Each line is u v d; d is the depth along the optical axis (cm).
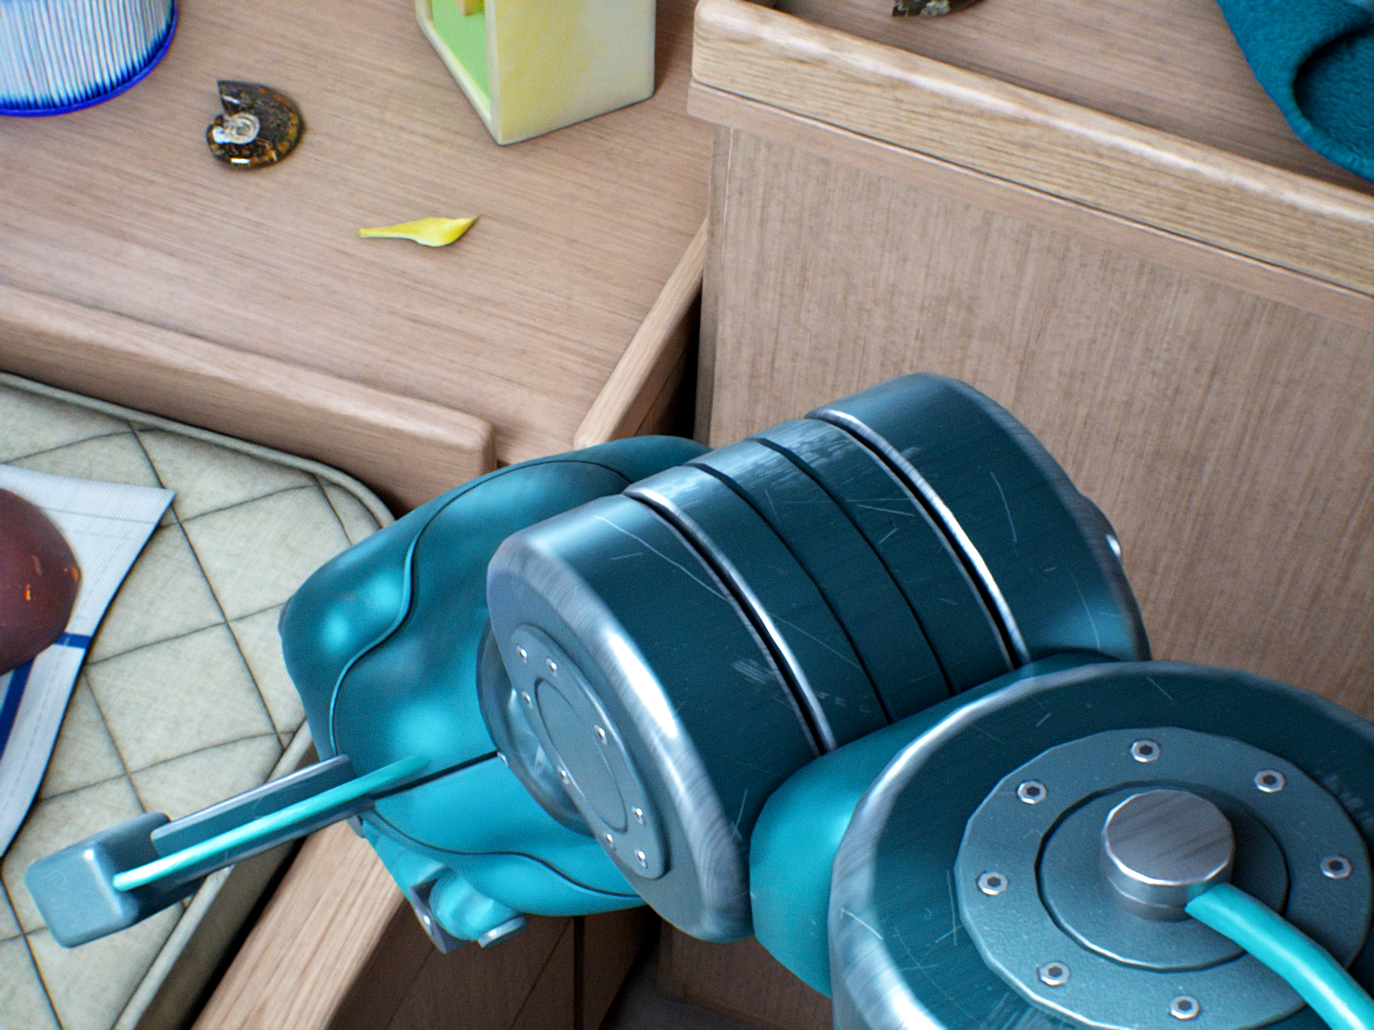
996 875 41.3
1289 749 42.6
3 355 124.0
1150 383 112.5
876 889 41.5
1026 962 40.4
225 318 125.4
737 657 45.6
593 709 46.6
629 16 126.3
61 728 114.5
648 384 121.4
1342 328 105.7
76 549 117.7
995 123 102.1
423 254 127.3
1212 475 115.9
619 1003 186.3
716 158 113.6
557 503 60.6
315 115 130.8
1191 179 100.7
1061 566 46.9
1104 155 101.4
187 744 114.6
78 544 117.8
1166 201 102.2
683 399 130.5
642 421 123.4
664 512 47.6
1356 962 40.4
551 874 61.6
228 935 116.7
